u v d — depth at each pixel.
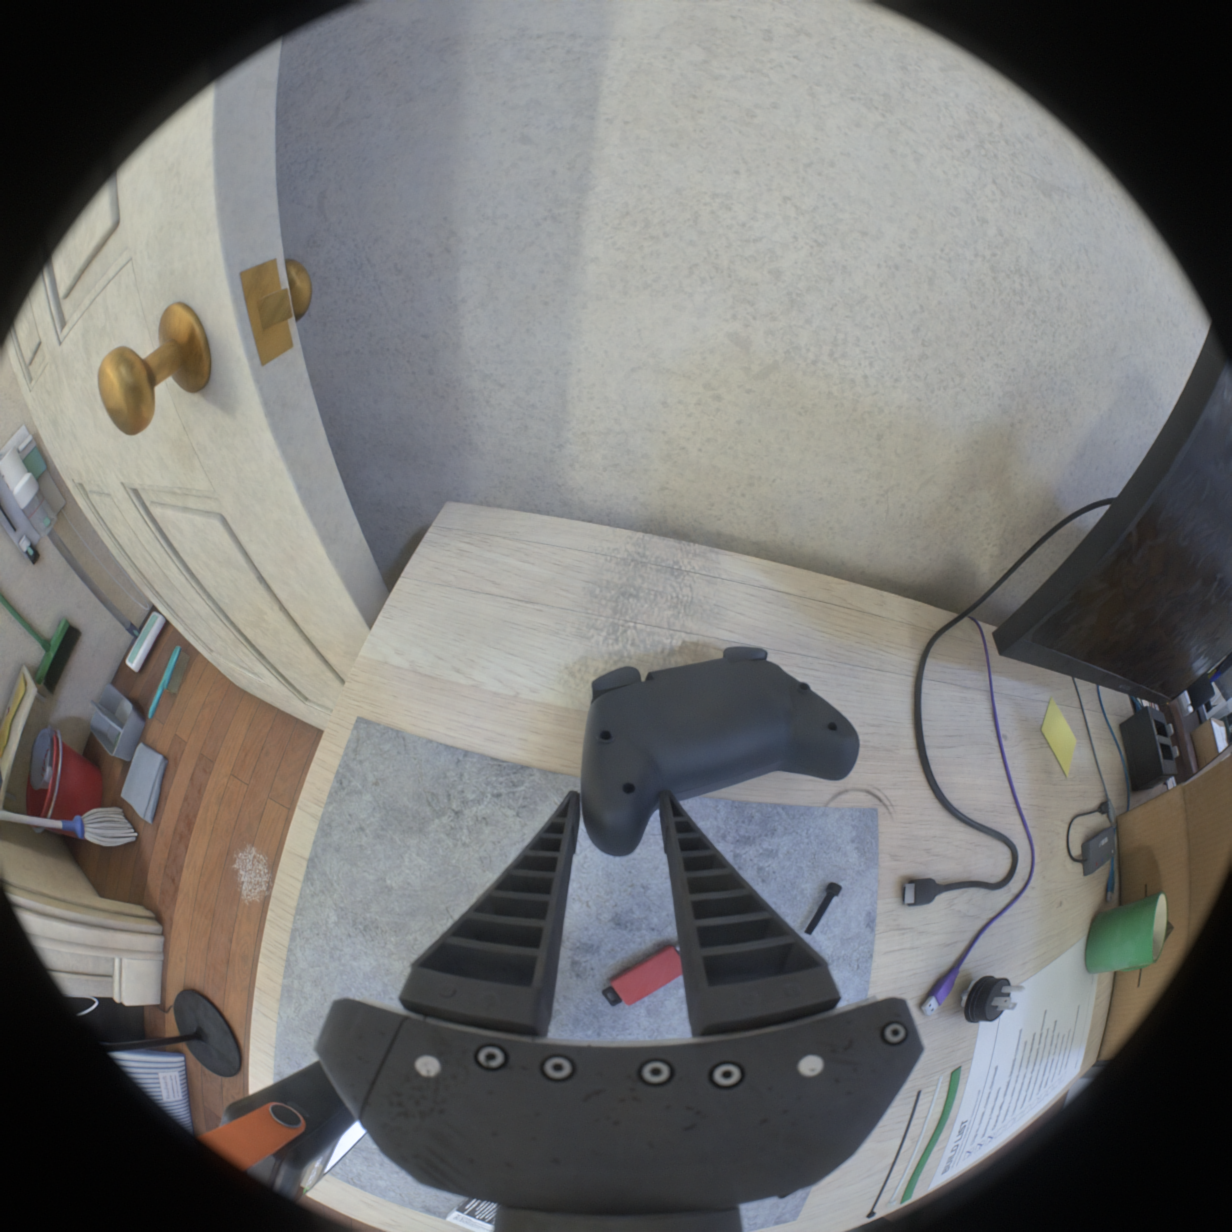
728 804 0.228
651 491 0.414
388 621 0.277
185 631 0.622
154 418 0.147
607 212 0.202
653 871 0.202
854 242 0.179
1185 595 0.082
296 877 0.165
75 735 0.533
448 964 0.089
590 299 0.264
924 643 0.321
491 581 0.308
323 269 0.227
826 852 0.211
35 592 0.356
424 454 0.411
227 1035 0.295
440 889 0.181
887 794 0.236
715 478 0.387
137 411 0.086
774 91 0.093
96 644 0.683
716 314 0.259
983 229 0.119
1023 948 0.142
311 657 0.444
